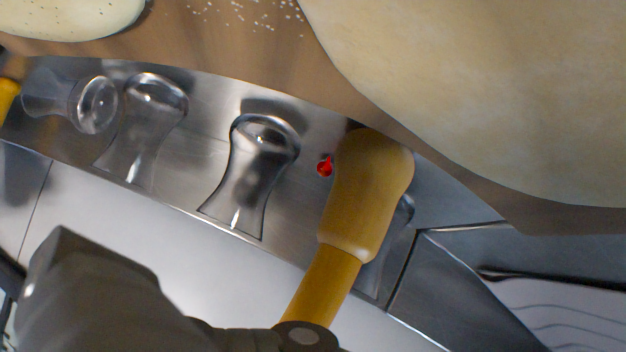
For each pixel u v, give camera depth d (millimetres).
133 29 111
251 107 175
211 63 115
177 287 330
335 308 124
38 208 438
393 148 97
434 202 120
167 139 308
